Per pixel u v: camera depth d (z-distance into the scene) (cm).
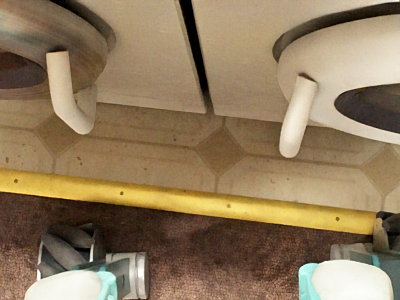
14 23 68.9
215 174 123.6
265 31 75.0
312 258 121.6
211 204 122.8
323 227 121.8
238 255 122.1
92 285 13.1
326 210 122.0
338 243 121.7
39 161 125.1
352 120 89.2
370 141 123.2
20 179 124.6
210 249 122.4
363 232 121.5
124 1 71.1
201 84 106.4
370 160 122.8
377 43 64.4
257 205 122.5
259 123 124.3
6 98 98.1
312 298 12.7
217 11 70.7
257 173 123.4
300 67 72.9
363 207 122.1
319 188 122.7
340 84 70.3
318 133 123.7
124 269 108.0
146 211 123.5
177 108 120.6
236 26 74.5
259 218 122.3
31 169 125.0
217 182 123.5
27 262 123.4
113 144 124.9
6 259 123.6
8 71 94.0
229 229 122.7
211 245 122.5
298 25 75.0
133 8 72.9
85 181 124.2
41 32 71.1
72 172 124.7
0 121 126.1
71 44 74.8
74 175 124.6
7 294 123.0
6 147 125.6
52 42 72.7
